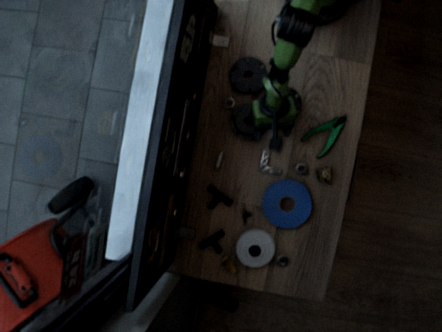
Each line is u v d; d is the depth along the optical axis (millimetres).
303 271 1405
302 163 1361
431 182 1957
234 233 1418
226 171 1404
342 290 2043
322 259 1395
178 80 1038
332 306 2054
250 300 2094
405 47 1919
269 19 1350
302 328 2079
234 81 1329
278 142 1111
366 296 2033
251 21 1356
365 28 1320
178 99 1077
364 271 2025
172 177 1184
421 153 1952
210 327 2126
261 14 1351
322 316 2063
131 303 1020
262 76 1319
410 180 1968
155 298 1224
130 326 1033
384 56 1933
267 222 1404
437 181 1954
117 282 1128
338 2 1202
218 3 1362
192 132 1300
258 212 1404
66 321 844
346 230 2018
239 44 1366
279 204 1370
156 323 1152
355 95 1342
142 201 997
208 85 1387
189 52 1092
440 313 2001
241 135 1376
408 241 1991
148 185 992
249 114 1333
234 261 1425
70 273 846
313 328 2073
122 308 1122
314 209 1385
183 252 1441
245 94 1378
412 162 1960
